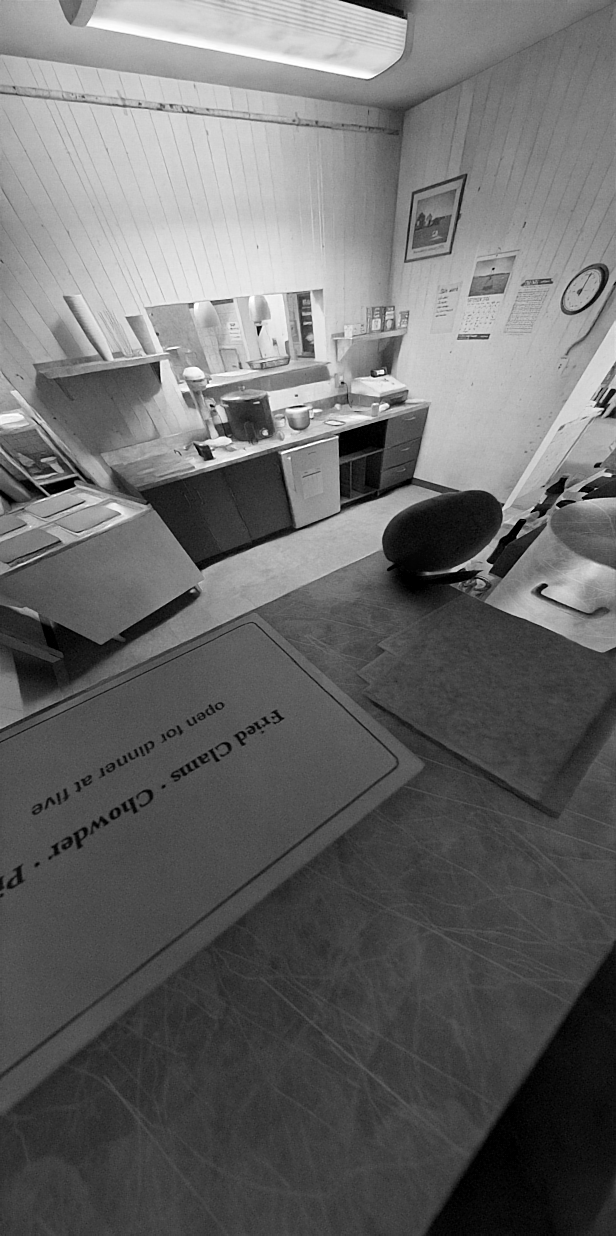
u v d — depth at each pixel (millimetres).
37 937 170
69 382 1679
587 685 237
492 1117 125
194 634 1997
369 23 994
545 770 200
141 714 262
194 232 1532
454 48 1232
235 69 1206
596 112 1259
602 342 1660
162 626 2074
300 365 2327
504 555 783
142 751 239
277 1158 123
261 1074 136
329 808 202
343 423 2263
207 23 872
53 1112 134
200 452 2030
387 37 1034
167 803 212
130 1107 133
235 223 1585
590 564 362
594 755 208
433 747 228
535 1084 166
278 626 327
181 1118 131
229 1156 124
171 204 1433
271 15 894
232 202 1528
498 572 833
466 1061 134
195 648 310
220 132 1363
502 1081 130
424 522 294
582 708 225
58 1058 142
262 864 185
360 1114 128
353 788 209
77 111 1160
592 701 228
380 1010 146
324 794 208
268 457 2094
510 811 196
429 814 199
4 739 257
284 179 1566
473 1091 129
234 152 1422
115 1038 147
